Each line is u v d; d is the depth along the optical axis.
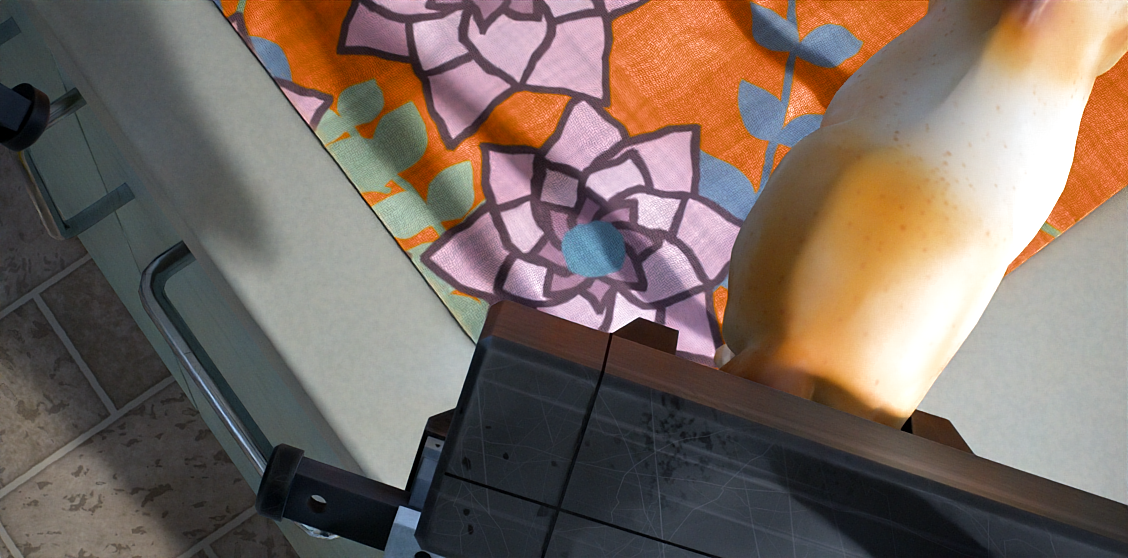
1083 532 0.292
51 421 1.432
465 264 0.568
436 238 0.570
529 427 0.291
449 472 0.293
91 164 1.005
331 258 0.569
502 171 0.577
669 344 0.462
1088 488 0.553
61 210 1.359
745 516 0.292
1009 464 0.555
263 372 0.875
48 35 0.602
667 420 0.290
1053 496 0.305
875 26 0.594
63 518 1.410
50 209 0.877
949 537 0.292
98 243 1.245
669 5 0.594
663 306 0.565
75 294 1.463
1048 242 0.574
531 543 0.294
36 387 1.440
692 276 0.568
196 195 0.574
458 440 0.292
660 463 0.291
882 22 0.595
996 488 0.299
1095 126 0.586
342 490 0.387
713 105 0.585
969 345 0.565
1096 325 0.568
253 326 0.573
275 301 0.564
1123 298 0.571
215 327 0.937
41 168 1.304
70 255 1.472
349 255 0.569
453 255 0.569
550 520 0.293
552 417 0.291
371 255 0.569
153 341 1.311
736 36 0.592
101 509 1.413
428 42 0.589
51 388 1.440
